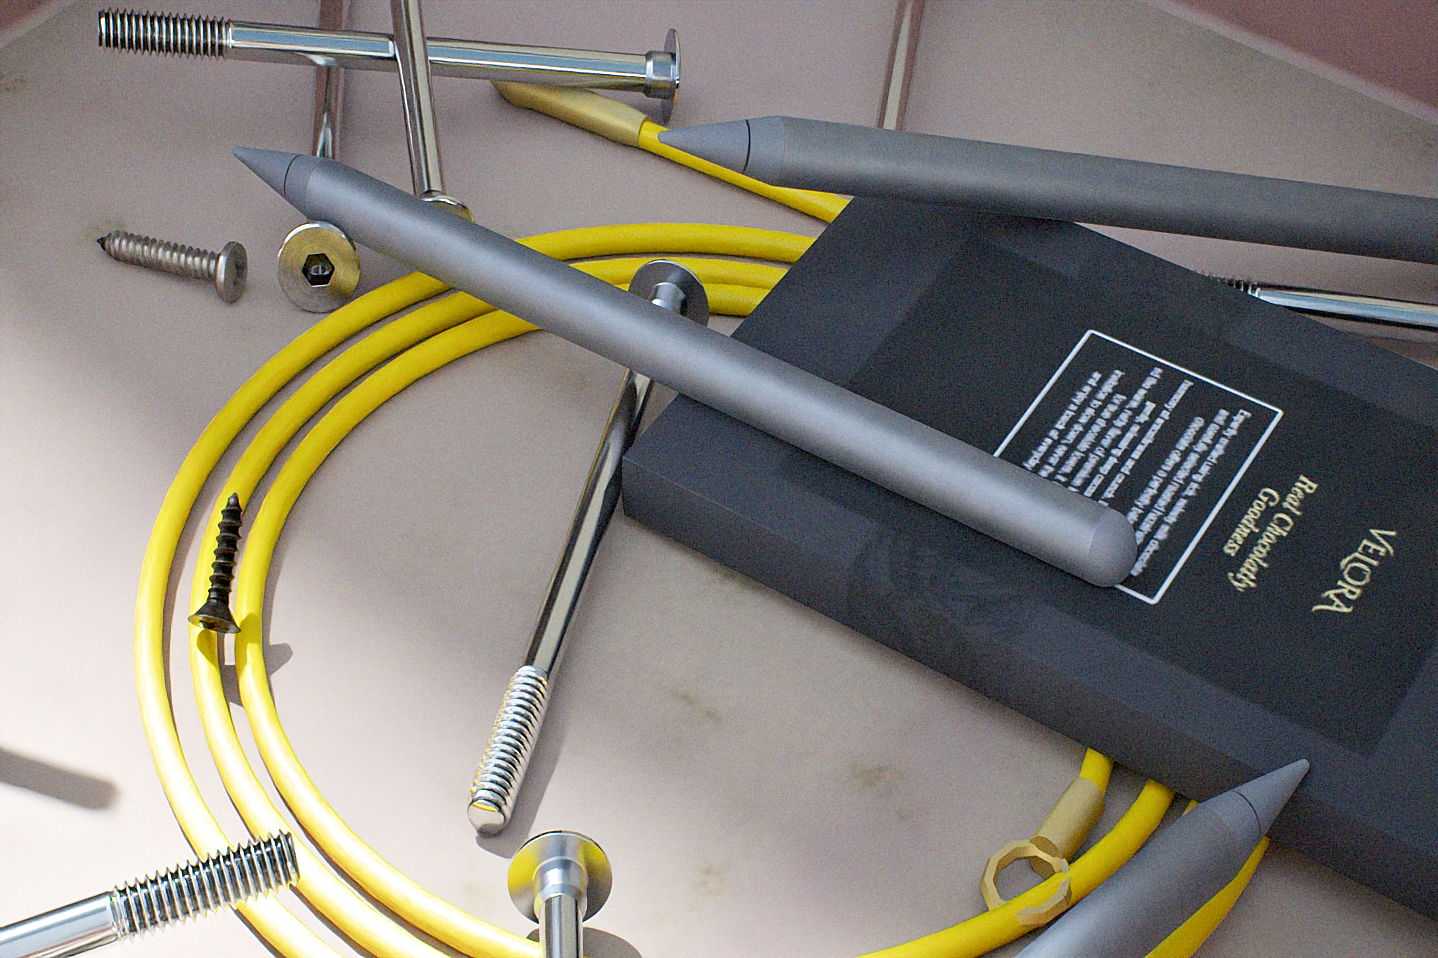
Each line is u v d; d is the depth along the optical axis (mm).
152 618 395
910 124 504
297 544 414
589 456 432
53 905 362
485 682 395
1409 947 367
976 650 388
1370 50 516
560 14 526
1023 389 421
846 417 405
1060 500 391
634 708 393
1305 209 457
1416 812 361
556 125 499
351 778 380
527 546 416
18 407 434
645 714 392
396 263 466
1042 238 446
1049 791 385
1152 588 391
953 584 393
